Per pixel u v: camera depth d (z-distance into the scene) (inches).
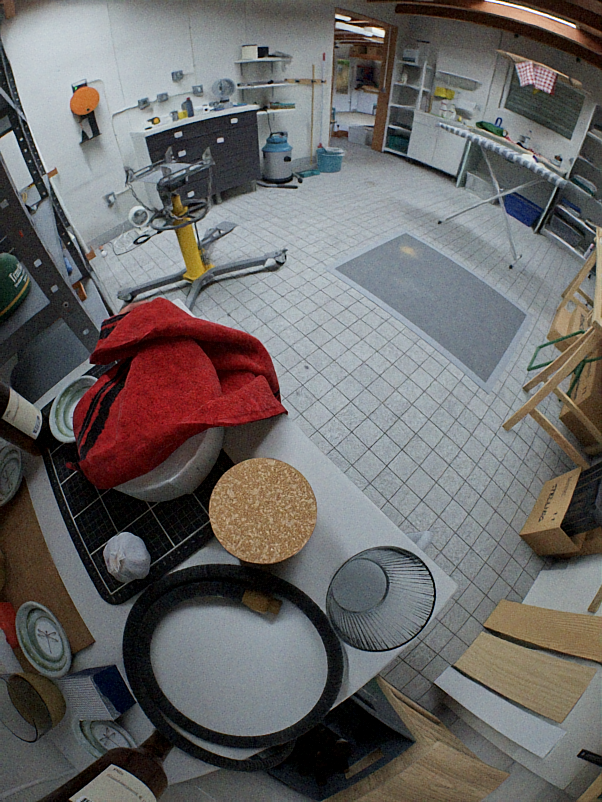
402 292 65.97
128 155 65.19
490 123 79.51
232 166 80.51
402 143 123.77
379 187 102.07
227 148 73.87
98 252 79.67
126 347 11.06
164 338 11.08
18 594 7.45
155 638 7.88
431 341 58.30
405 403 50.97
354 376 53.77
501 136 79.78
